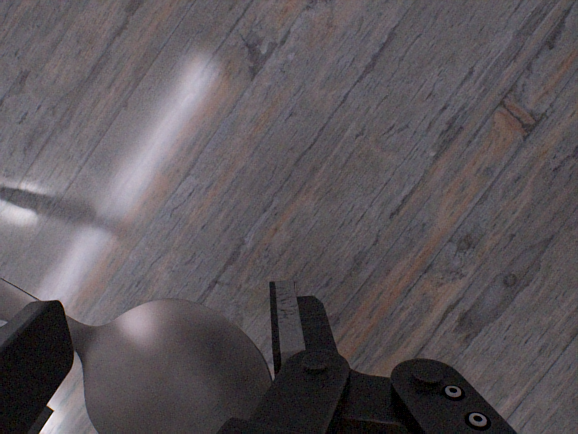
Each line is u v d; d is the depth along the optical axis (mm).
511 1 188
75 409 209
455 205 197
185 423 109
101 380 119
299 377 73
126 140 196
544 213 197
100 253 201
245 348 112
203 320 123
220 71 192
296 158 196
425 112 193
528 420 206
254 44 191
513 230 198
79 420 209
